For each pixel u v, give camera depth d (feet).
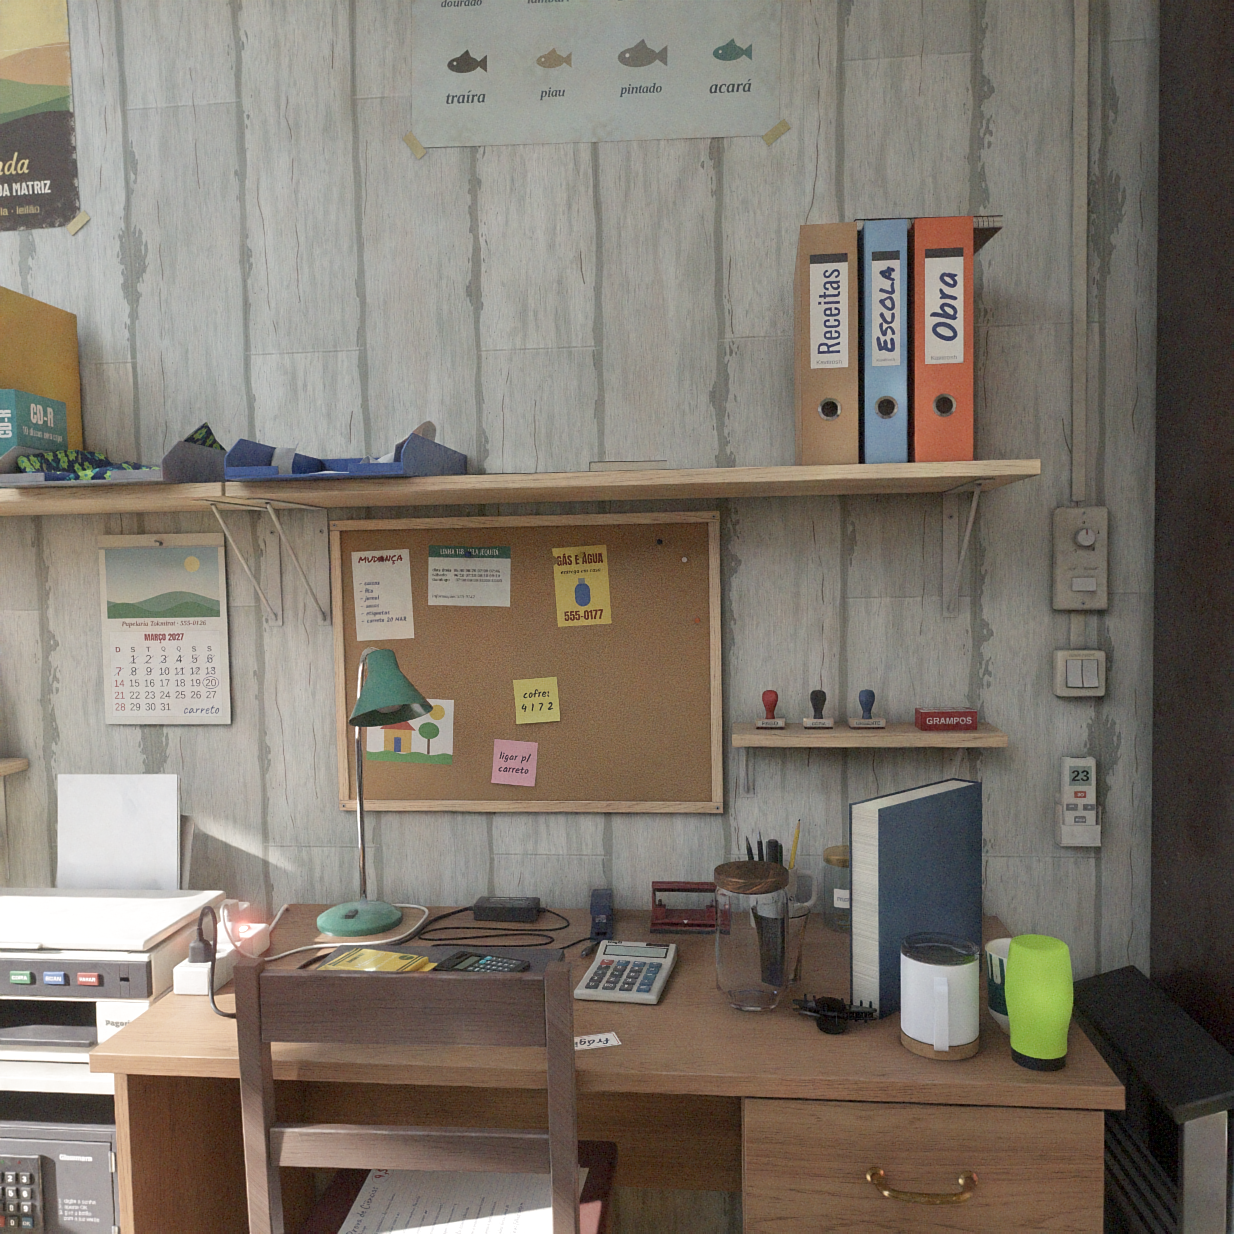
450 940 5.424
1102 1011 5.208
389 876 6.086
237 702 6.125
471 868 6.031
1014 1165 3.856
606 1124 5.794
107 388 6.099
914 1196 3.759
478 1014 3.885
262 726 6.117
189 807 6.194
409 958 4.809
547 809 5.905
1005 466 4.641
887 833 4.368
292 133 5.896
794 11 5.569
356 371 5.935
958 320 4.652
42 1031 5.002
